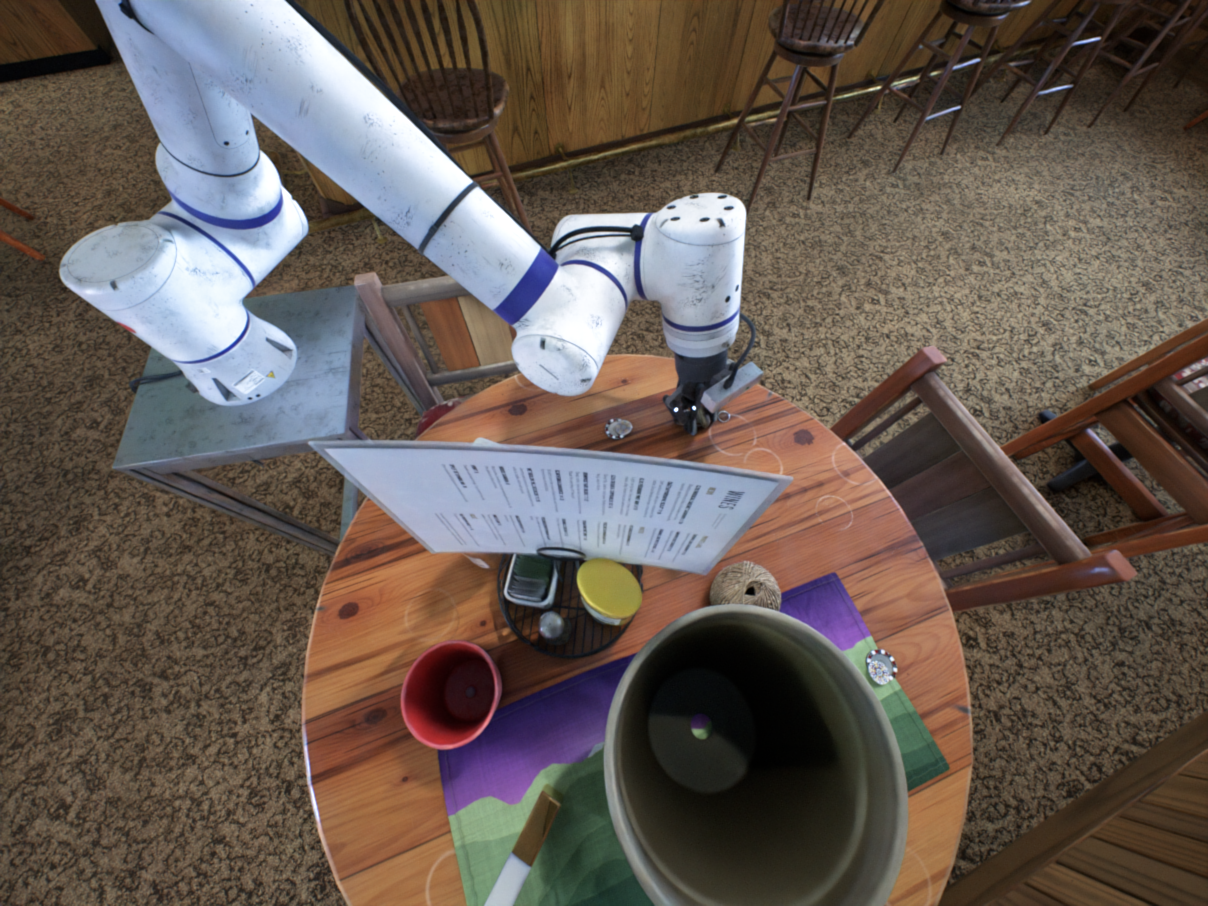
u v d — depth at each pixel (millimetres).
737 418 749
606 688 568
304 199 2586
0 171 2668
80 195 2579
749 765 524
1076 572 651
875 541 658
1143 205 2649
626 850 333
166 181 668
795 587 626
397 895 480
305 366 926
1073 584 657
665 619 607
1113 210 2626
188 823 1323
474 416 745
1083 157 2856
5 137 2819
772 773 488
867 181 2721
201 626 1564
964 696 570
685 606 615
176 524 1724
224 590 1618
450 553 643
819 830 398
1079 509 1794
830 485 697
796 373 2076
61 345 2100
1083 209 2626
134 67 516
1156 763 1364
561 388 508
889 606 618
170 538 1700
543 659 583
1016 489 700
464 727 519
